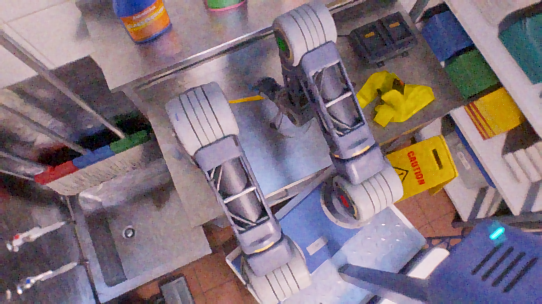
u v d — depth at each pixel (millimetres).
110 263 1772
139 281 1637
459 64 1586
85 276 1607
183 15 830
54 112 1154
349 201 721
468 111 1608
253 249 615
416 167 1695
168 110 520
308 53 623
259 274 644
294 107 890
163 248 1911
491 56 1298
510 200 1514
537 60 1206
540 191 1525
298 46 610
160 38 813
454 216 2049
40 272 1309
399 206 2064
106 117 1325
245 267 675
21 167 1390
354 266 804
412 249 906
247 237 608
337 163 711
